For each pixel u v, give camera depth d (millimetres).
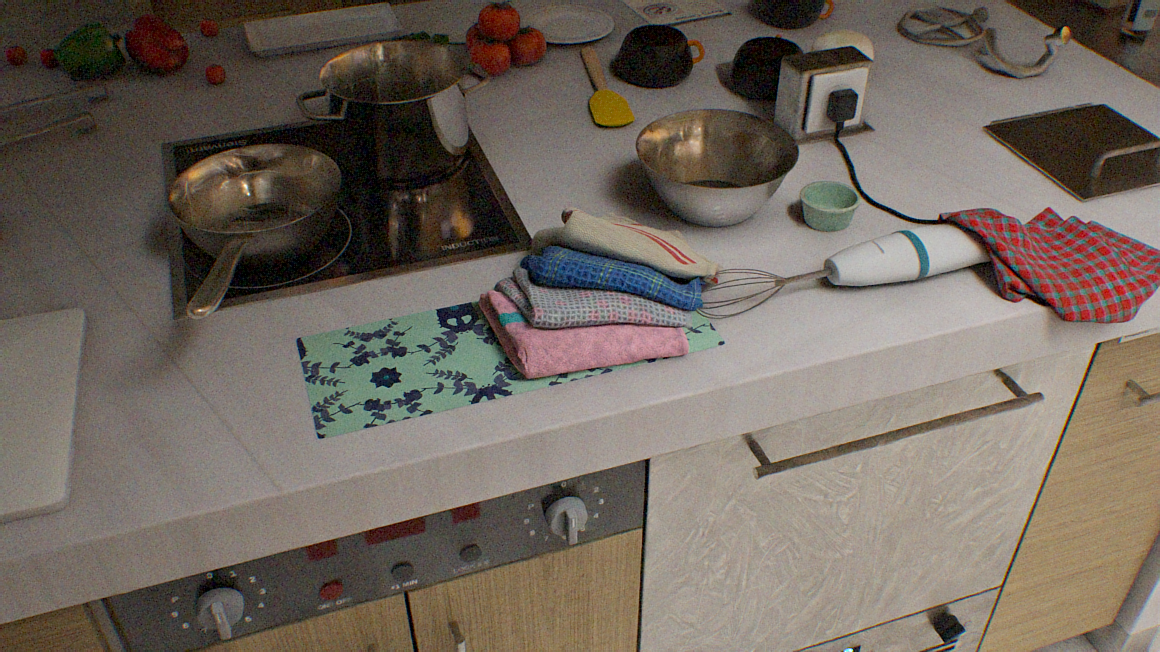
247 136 1479
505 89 1597
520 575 1189
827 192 1315
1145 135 1458
